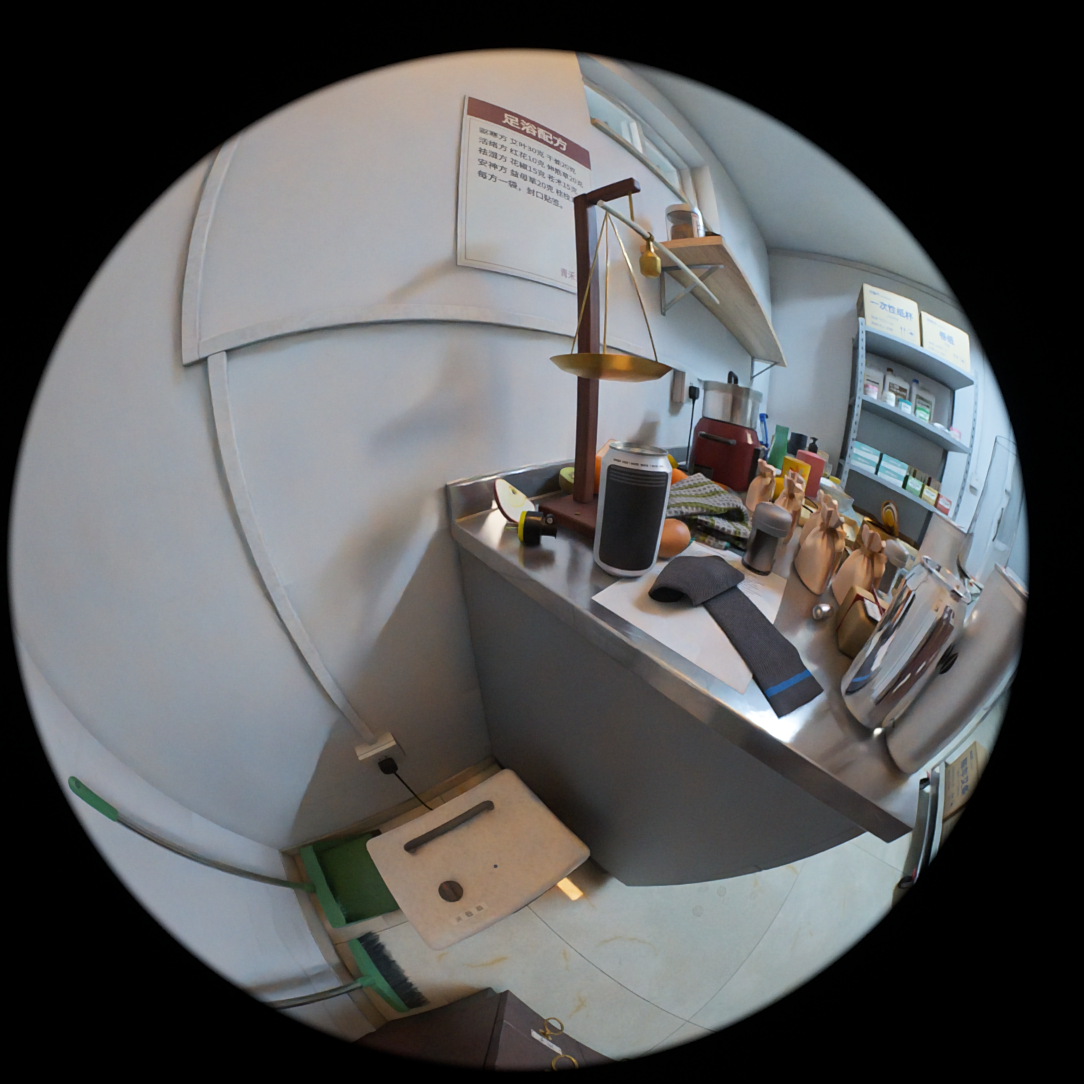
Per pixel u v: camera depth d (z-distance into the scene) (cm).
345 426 27.8
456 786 77.5
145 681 16.8
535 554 32.8
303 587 31.6
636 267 39.8
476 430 38.4
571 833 33.7
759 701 15.1
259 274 12.9
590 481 39.8
